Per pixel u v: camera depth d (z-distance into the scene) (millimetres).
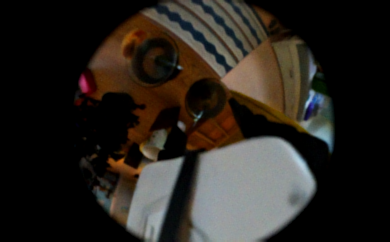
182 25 426
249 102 613
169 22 373
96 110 86
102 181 1183
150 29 93
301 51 300
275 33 455
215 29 497
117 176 1669
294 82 794
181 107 253
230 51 675
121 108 134
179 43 139
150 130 146
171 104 239
